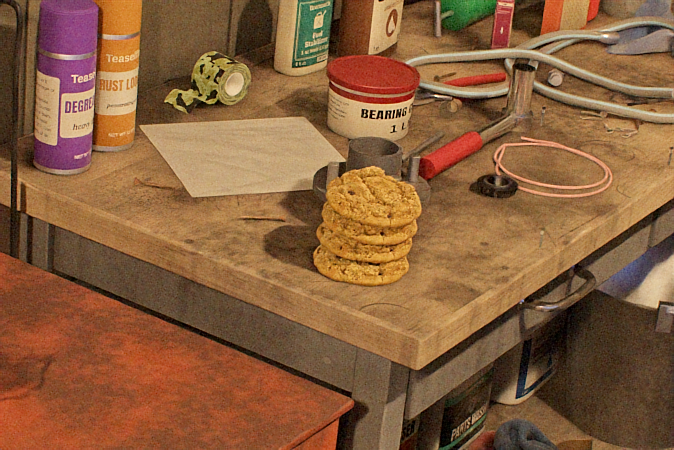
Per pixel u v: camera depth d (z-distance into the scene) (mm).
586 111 2520
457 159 2298
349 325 1938
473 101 2524
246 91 2433
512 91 2427
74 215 2110
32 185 2136
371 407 2016
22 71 2241
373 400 2012
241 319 2096
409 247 2015
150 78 2452
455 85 2550
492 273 2046
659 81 2673
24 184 2140
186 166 2225
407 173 2150
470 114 2479
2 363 1820
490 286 2016
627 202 2263
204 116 2378
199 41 2519
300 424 1772
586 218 2207
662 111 2562
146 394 1794
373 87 2317
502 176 2263
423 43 2721
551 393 3181
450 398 2878
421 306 1957
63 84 2121
